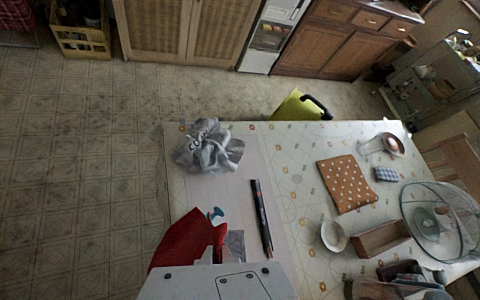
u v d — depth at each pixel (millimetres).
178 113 1524
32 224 994
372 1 1575
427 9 2206
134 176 1237
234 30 1491
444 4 2109
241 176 684
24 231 975
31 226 990
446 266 804
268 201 677
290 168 765
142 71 1582
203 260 212
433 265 785
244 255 579
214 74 1813
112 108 1376
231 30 1486
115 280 1004
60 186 1096
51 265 954
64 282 944
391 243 750
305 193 739
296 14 1468
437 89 1990
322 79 2305
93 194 1129
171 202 580
